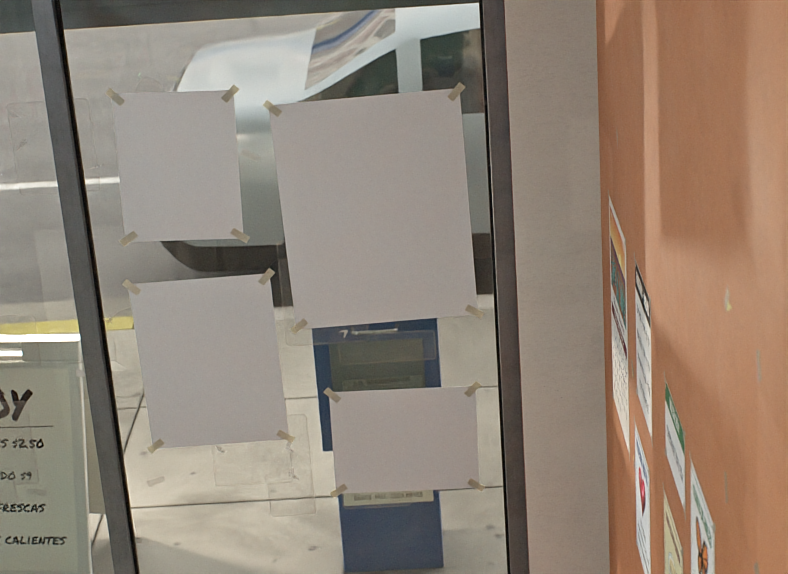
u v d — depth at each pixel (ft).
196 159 12.938
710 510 8.150
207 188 13.023
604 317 13.027
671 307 9.115
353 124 12.837
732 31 6.774
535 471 13.590
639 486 11.220
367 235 13.161
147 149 12.910
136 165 12.956
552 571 13.924
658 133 9.214
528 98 12.473
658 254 9.529
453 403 13.682
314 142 12.889
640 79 9.866
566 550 13.852
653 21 9.139
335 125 12.840
